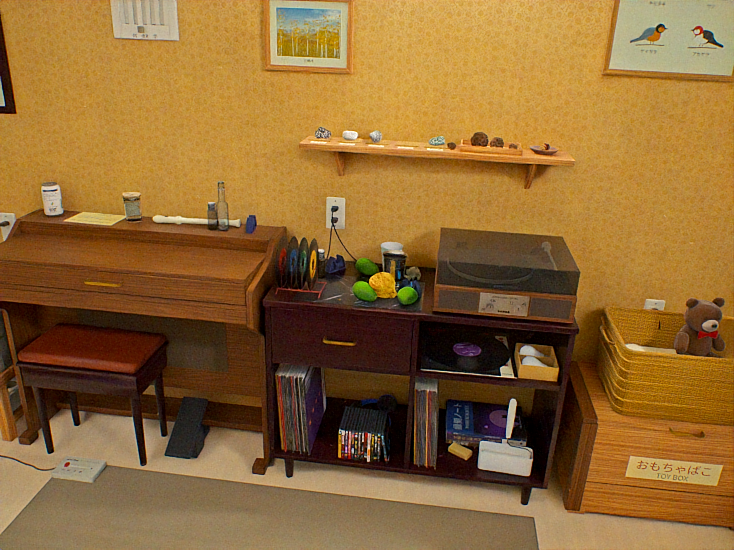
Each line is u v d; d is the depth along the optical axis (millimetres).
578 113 2031
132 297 1991
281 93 2129
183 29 2090
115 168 2309
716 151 2019
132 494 2137
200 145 2234
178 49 2117
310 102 2128
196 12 2065
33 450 2336
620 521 2115
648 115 2005
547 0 1919
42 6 2120
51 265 1990
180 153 2255
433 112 2089
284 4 2006
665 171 2063
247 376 2362
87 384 2153
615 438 1994
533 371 1971
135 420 2201
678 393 1926
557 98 2022
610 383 2046
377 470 2317
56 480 2183
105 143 2277
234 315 1968
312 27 2022
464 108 2071
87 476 2176
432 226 2237
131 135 2253
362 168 2191
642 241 2160
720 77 1916
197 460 2327
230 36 2080
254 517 2063
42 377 2167
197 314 1984
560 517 2124
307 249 2068
